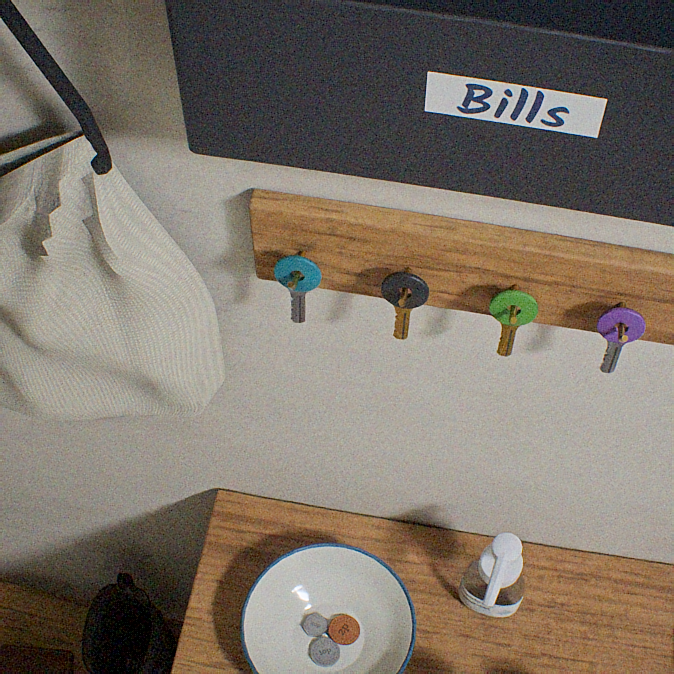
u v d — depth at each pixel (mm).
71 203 556
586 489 830
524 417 754
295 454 874
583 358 677
